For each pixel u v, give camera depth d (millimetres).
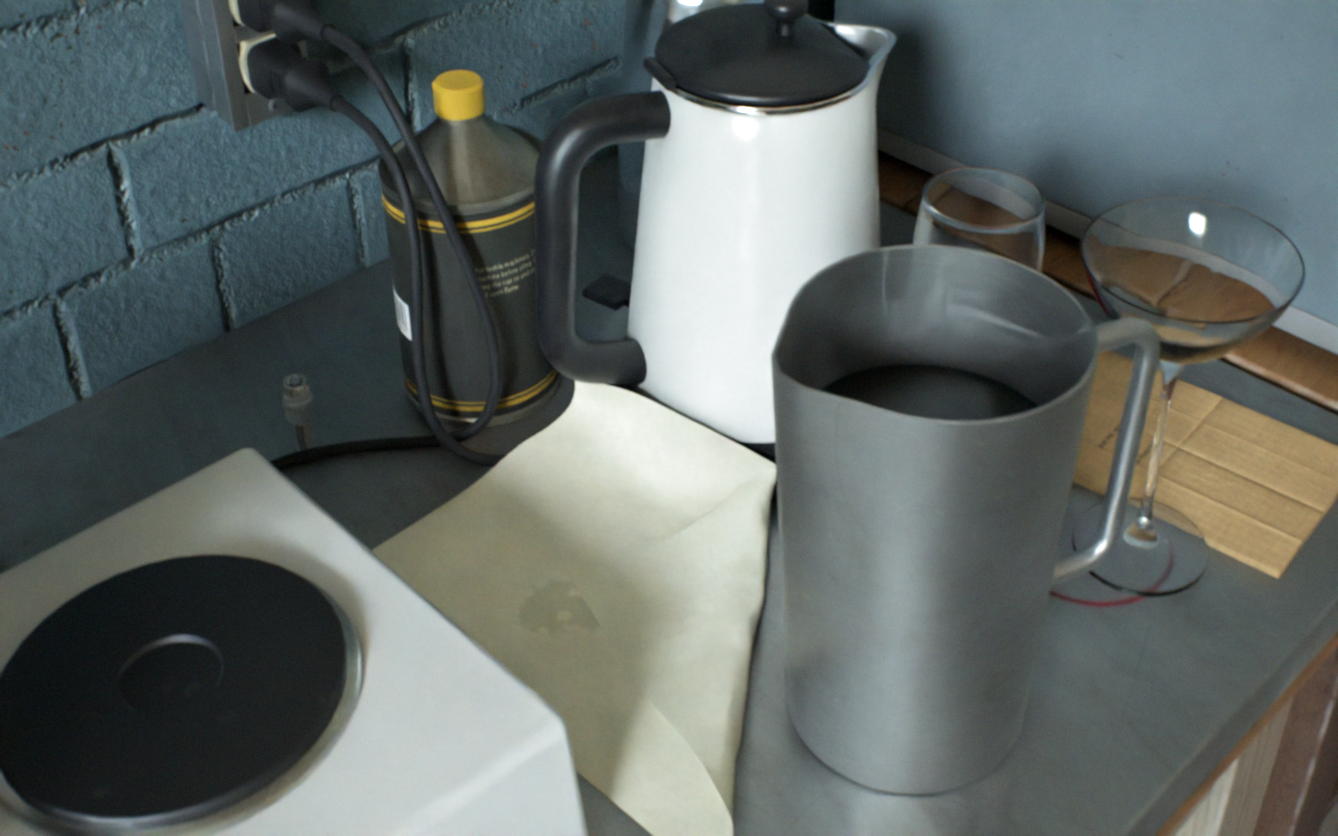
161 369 983
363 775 620
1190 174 992
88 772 609
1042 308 674
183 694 644
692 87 784
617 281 981
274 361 989
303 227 1030
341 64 1001
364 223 1066
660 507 869
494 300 886
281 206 1011
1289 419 931
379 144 838
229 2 875
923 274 696
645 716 746
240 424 936
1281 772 1139
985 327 701
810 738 721
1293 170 938
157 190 941
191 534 738
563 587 818
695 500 866
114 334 959
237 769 609
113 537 737
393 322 1024
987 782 712
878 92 1165
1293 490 870
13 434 930
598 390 901
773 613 802
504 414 930
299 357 992
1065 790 708
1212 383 961
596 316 1027
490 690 656
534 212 813
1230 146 963
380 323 1023
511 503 873
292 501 757
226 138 961
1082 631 790
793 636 695
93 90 886
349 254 1067
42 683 647
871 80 813
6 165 866
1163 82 981
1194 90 967
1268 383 961
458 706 649
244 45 889
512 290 889
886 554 629
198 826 596
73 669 653
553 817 652
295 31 850
